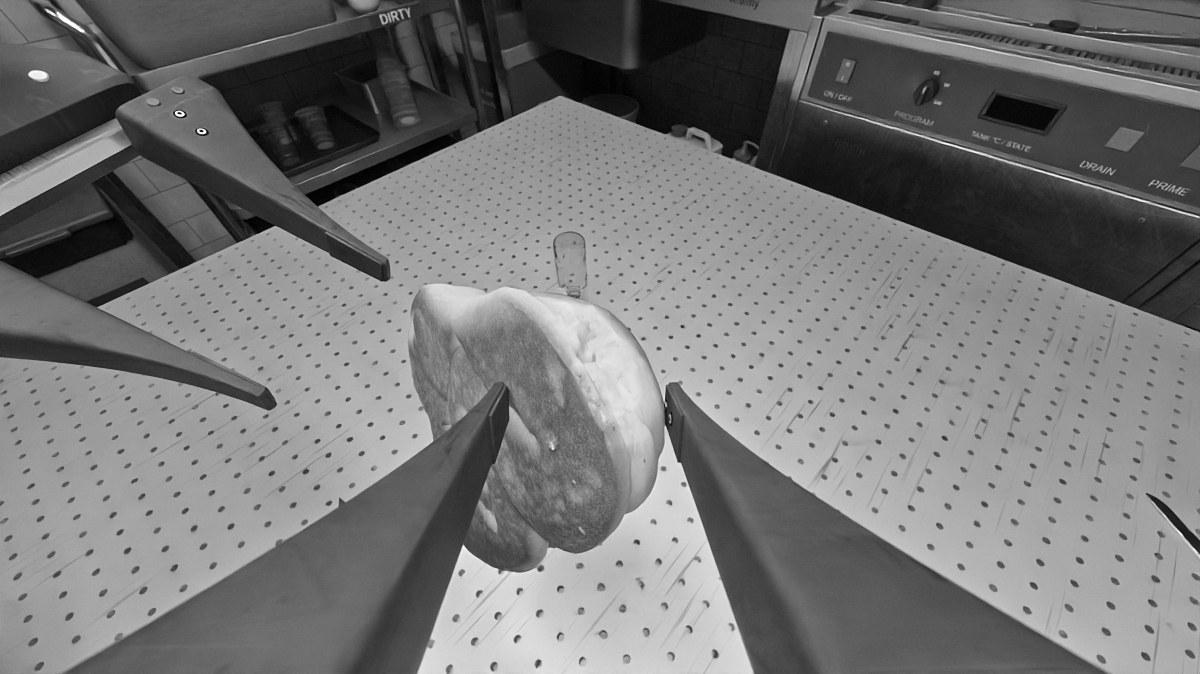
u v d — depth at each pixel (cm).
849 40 75.3
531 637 36.9
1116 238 67.2
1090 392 50.4
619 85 195.1
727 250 67.7
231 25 98.8
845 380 52.2
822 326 57.6
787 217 72.6
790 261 65.8
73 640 37.6
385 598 6.9
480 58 164.1
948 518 42.1
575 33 133.0
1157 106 57.3
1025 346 54.8
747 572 8.3
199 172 20.2
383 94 146.0
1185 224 61.7
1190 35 76.0
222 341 58.4
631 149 87.9
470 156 87.7
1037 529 41.3
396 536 8.2
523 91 168.7
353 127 141.7
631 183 80.1
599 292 62.8
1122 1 90.4
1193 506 42.3
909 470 45.2
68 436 49.9
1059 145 65.5
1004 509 42.5
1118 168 62.8
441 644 36.7
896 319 58.1
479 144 90.7
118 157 20.7
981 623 6.5
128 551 42.4
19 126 17.0
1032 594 38.0
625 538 41.6
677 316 59.3
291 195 20.5
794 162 94.1
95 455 48.3
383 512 8.8
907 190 82.6
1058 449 46.2
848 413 49.5
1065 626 36.5
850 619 6.5
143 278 104.8
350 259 21.4
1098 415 48.6
